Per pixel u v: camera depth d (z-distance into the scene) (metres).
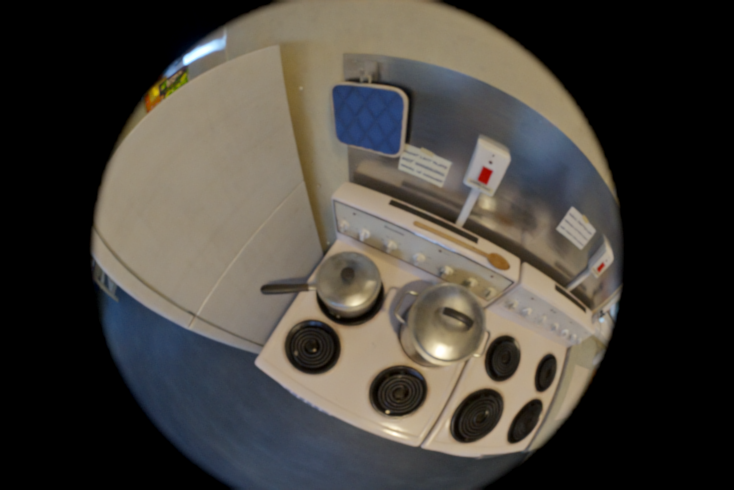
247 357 1.357
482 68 0.223
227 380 1.241
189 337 1.382
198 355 1.312
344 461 0.956
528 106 0.222
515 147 0.321
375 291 0.595
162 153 0.228
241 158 0.437
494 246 0.532
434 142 0.435
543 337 0.580
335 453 0.997
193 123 0.261
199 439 0.830
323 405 0.526
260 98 0.376
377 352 0.615
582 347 0.462
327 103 0.479
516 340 0.586
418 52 0.263
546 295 0.447
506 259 0.510
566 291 0.443
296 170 0.658
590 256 0.320
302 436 1.065
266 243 0.685
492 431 0.420
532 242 0.470
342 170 0.675
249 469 0.780
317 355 0.597
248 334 0.775
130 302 1.451
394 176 0.585
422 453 0.964
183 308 0.431
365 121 0.443
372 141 0.485
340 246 0.803
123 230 0.193
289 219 0.750
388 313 0.677
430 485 0.729
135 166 0.173
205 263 0.465
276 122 0.472
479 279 0.567
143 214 0.240
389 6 0.158
